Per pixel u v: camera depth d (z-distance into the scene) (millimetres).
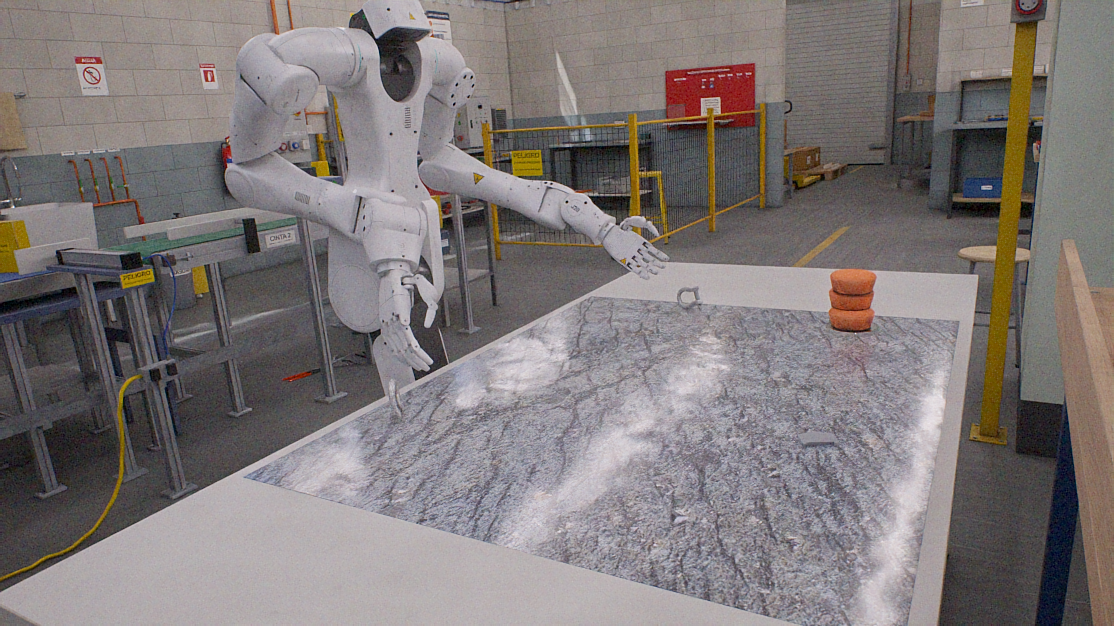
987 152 7631
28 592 790
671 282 1992
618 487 930
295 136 7110
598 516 867
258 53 1213
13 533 2513
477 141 9372
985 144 7622
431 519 885
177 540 875
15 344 2634
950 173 7238
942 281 1816
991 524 2193
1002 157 7576
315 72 1263
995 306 2607
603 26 9364
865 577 724
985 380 2687
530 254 6938
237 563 821
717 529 824
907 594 695
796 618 674
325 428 1176
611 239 1753
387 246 1226
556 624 689
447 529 861
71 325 3241
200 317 5373
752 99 8663
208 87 6473
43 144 5406
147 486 2796
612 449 1036
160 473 2898
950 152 7801
